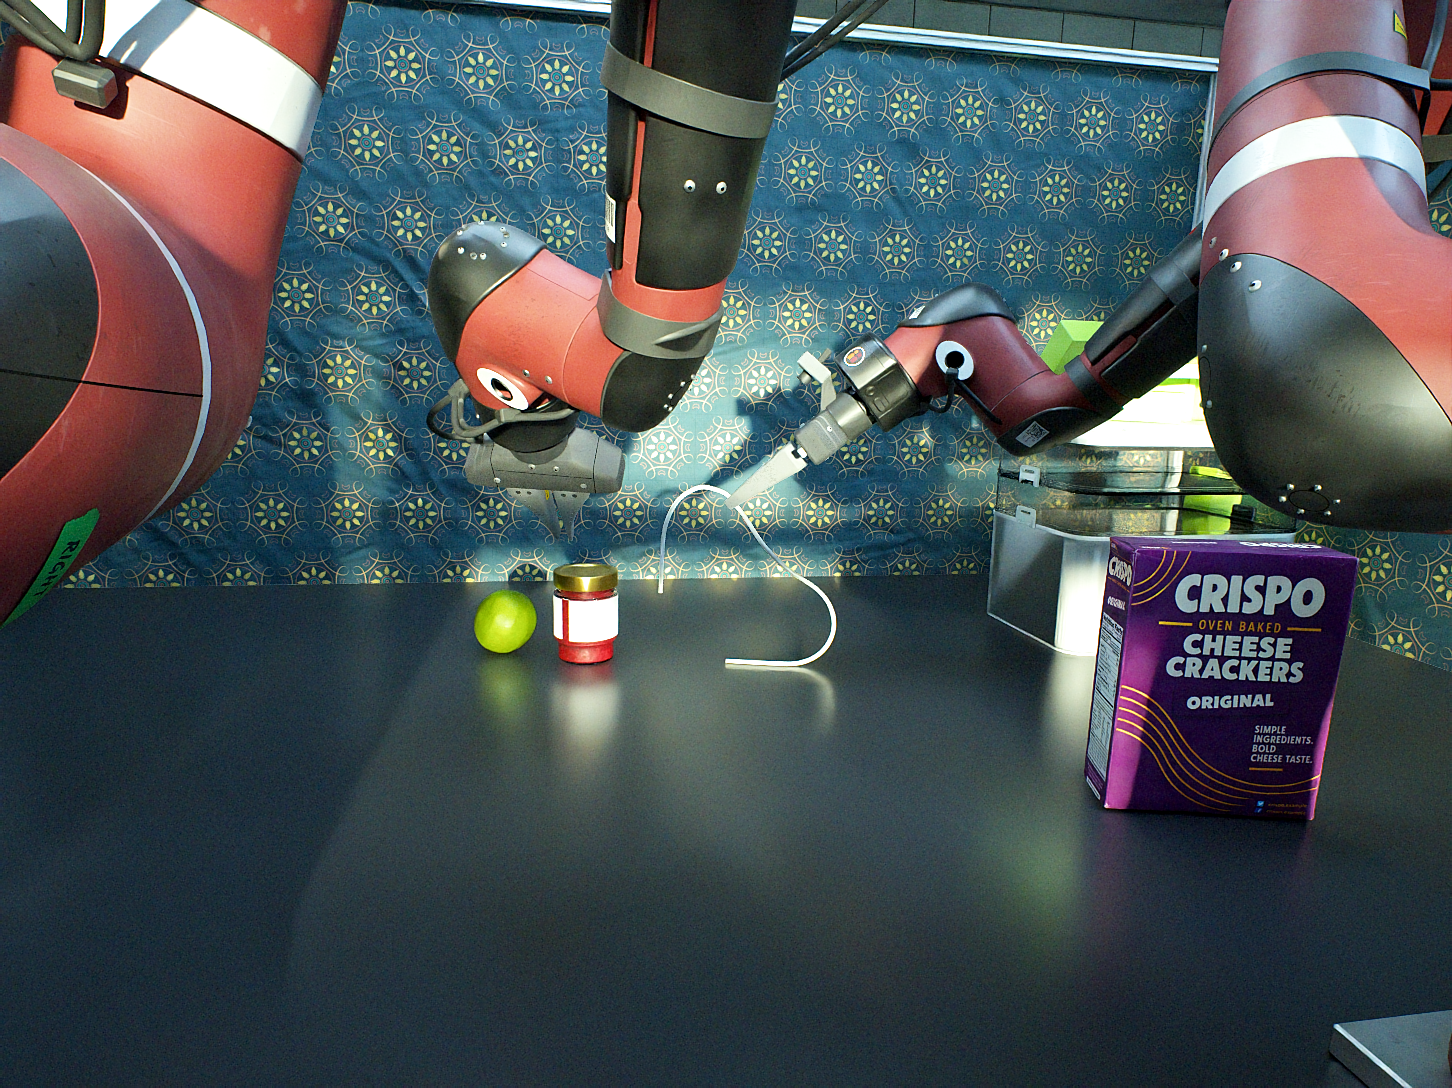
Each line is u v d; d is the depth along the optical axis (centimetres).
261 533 133.6
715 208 48.5
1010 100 140.8
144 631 111.0
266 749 78.7
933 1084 43.7
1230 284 46.9
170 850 62.4
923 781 76.0
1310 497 43.1
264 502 132.8
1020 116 141.6
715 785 74.2
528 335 58.6
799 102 135.2
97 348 21.8
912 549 152.6
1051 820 69.9
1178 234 150.1
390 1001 48.3
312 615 119.8
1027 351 91.6
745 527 146.7
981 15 226.4
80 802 68.6
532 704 90.7
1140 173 146.9
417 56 125.0
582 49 128.5
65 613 117.6
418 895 57.9
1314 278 42.7
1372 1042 44.8
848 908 57.8
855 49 135.2
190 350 26.5
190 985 49.1
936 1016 48.3
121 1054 44.2
